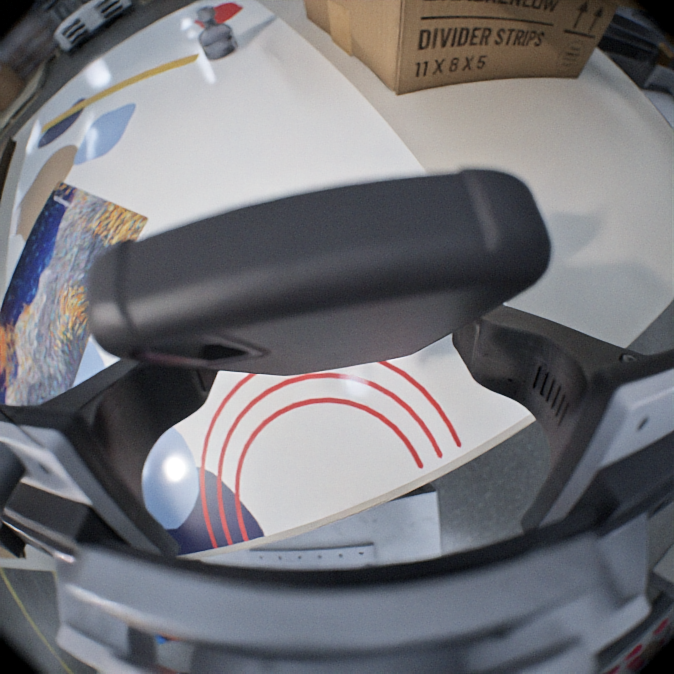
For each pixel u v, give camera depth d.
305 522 0.178
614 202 0.191
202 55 0.251
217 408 0.192
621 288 0.182
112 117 0.249
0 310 0.228
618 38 0.237
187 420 0.193
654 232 0.184
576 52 0.167
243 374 0.194
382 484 0.179
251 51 0.243
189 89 0.240
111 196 0.226
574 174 0.197
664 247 0.181
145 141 0.233
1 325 0.225
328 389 0.189
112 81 0.269
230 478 0.186
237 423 0.190
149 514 0.052
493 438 0.178
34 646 0.790
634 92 0.210
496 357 0.082
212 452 0.189
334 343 0.071
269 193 0.210
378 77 0.223
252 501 0.183
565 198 0.195
